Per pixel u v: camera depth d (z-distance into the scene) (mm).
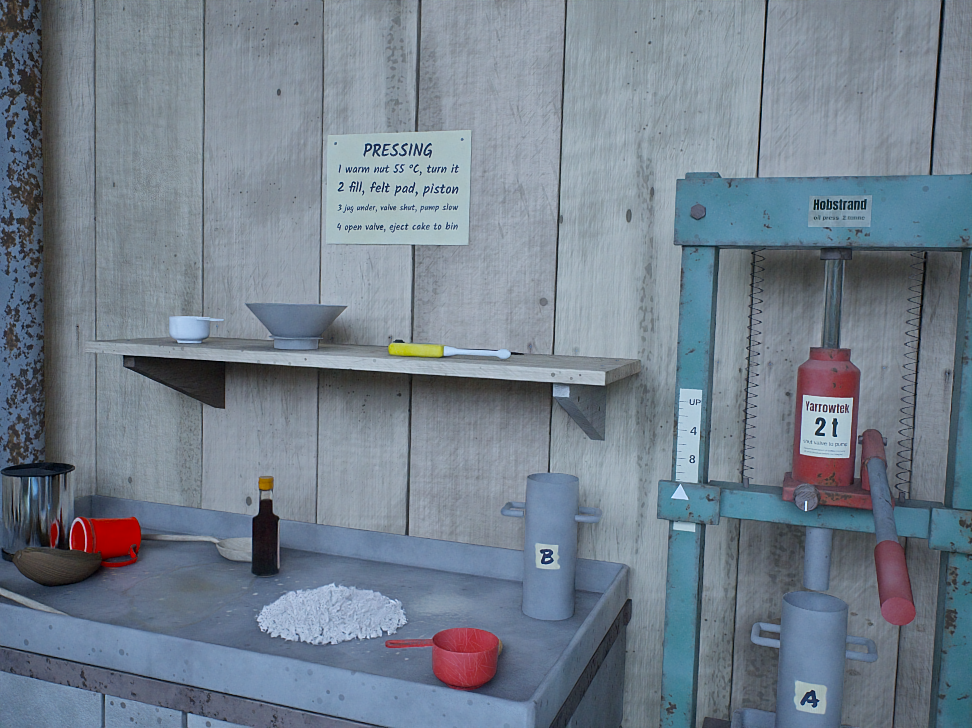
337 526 1864
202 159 1956
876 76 1490
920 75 1468
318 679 1171
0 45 1898
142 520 2027
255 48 1889
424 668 1314
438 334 1788
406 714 1130
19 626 1344
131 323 2046
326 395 1885
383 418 1842
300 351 1587
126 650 1277
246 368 1947
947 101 1458
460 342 1773
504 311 1738
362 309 1843
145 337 2035
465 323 1767
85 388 2102
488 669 1238
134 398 2056
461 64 1736
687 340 1307
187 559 1803
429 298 1790
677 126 1605
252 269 1926
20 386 1962
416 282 1797
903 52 1475
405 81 1779
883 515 1023
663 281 1630
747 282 1581
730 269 1589
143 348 1649
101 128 2040
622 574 1601
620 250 1653
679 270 1619
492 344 1750
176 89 1964
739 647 1625
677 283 1622
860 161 1507
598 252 1668
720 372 1606
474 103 1732
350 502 1881
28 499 1739
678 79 1599
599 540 1702
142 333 2037
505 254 1730
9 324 1945
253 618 1492
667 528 1656
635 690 1697
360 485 1870
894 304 1503
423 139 1767
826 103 1519
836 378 1238
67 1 2049
